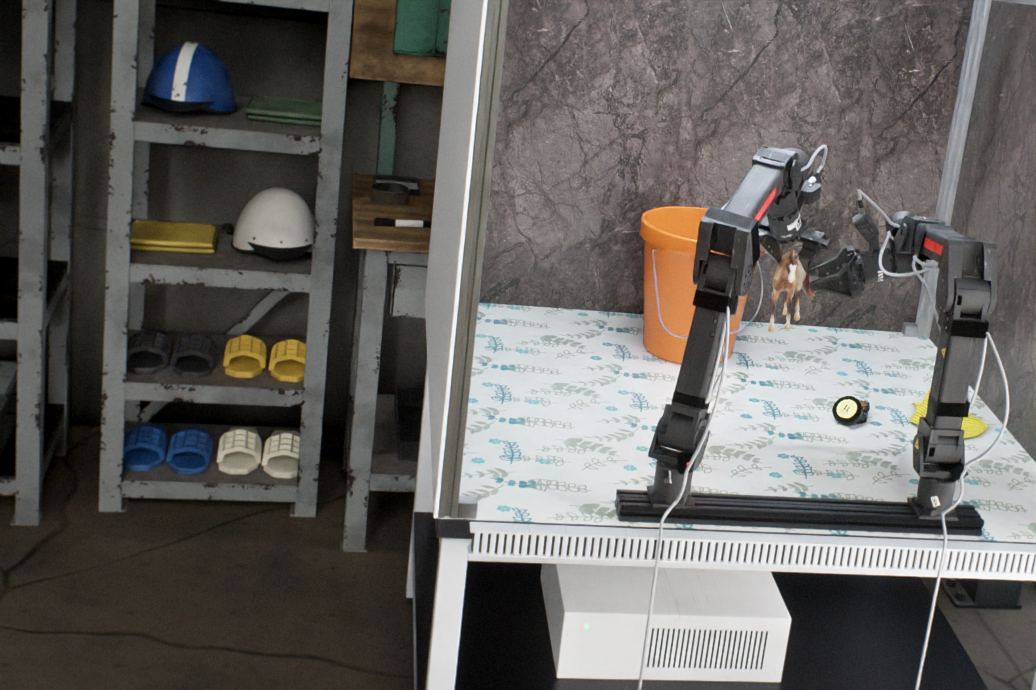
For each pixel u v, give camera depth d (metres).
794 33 3.460
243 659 3.345
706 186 3.527
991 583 4.002
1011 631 3.931
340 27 3.628
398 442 3.901
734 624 3.052
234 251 3.875
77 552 3.658
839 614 3.402
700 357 2.604
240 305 4.276
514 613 3.216
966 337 2.653
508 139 3.410
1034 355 3.134
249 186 4.184
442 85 4.075
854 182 3.592
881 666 3.223
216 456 4.039
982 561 2.706
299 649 3.410
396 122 4.097
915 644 3.327
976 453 3.093
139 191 3.989
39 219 3.533
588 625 2.991
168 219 4.164
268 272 3.770
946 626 3.419
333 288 4.318
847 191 3.595
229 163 4.155
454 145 2.759
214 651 3.357
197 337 3.941
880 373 3.444
